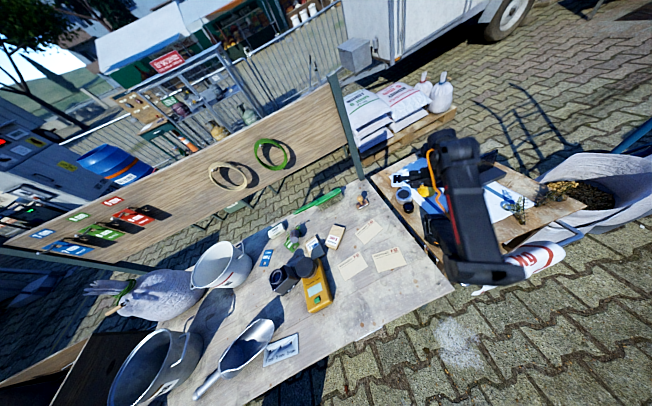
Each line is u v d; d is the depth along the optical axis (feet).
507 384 3.030
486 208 1.064
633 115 4.896
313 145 2.320
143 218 2.139
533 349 3.144
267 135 2.038
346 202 2.919
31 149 8.901
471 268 1.009
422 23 7.628
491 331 3.374
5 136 8.491
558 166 2.836
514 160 5.143
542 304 3.392
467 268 1.015
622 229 3.687
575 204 2.038
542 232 2.761
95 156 5.286
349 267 2.257
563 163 2.798
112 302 7.197
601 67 6.083
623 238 3.612
